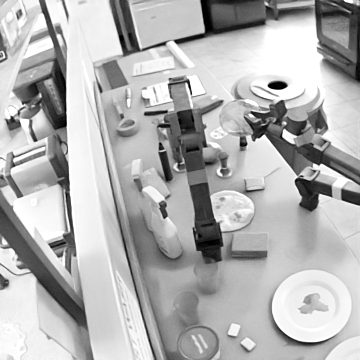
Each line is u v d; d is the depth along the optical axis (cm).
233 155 140.5
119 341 56.4
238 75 372.6
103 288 65.0
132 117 166.4
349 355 75.5
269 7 491.6
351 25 292.5
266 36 445.2
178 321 94.3
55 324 53.7
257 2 445.3
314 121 198.1
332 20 347.5
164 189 129.1
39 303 50.9
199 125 94.0
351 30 296.2
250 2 443.2
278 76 213.1
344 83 333.8
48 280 54.6
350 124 284.4
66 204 125.9
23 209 124.1
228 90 352.3
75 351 57.2
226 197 122.3
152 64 233.7
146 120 168.9
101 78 233.5
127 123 167.6
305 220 111.7
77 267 102.1
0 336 97.5
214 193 127.5
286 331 84.3
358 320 82.7
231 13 448.8
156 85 192.2
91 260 70.4
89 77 183.5
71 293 60.4
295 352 80.9
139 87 195.0
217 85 182.3
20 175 133.1
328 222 109.1
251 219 116.2
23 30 105.6
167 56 240.8
